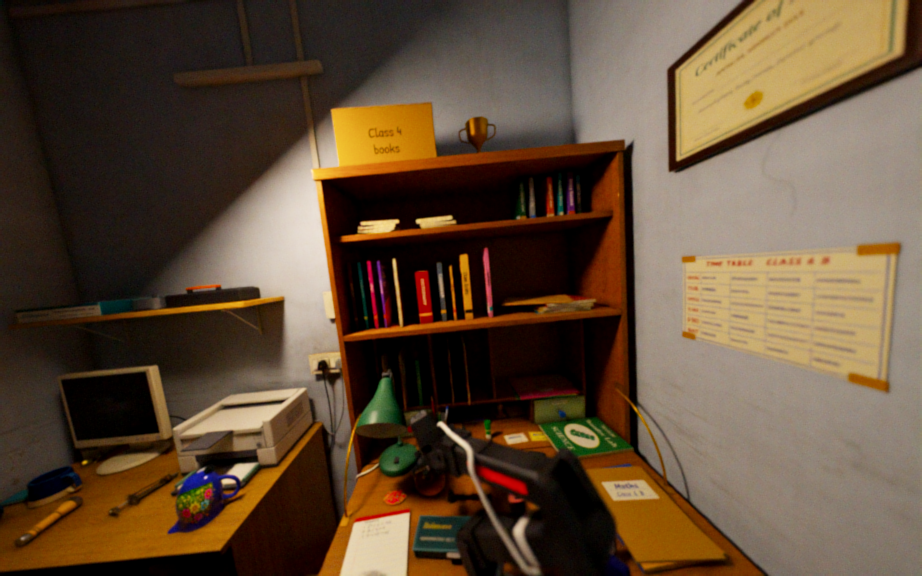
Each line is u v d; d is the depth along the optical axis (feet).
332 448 3.920
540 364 3.752
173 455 3.344
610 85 2.706
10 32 3.268
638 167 2.443
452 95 3.425
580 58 3.176
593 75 2.963
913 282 1.068
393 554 1.873
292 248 3.607
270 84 3.387
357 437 2.754
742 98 1.544
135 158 3.462
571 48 3.346
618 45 2.542
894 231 1.100
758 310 1.604
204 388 3.801
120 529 2.325
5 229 3.085
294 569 2.930
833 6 1.172
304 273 3.644
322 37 3.336
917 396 1.084
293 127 3.444
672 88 1.962
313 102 3.415
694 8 1.809
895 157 1.081
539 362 3.749
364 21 3.322
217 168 3.487
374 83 3.399
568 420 3.213
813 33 1.240
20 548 2.233
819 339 1.351
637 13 2.285
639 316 2.617
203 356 3.751
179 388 3.796
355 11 3.309
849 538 1.319
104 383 3.155
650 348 2.514
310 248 3.610
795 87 1.319
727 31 1.584
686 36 1.883
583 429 3.017
